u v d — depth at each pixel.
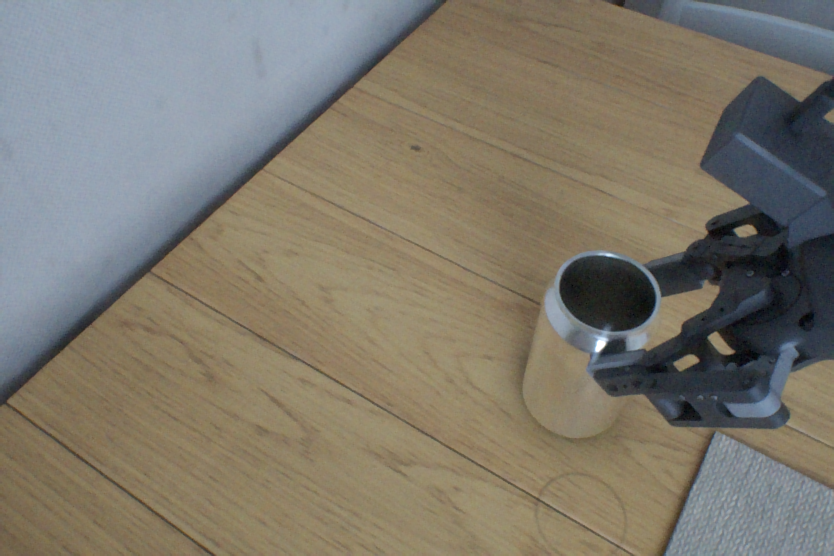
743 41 0.941
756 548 0.423
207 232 0.577
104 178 0.501
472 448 0.465
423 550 0.426
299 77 0.645
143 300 0.536
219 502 0.443
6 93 0.411
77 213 0.494
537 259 0.561
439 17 0.760
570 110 0.669
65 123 0.454
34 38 0.411
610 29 0.748
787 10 1.268
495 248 0.567
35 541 0.428
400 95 0.682
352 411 0.481
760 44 0.936
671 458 0.461
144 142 0.519
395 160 0.628
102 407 0.482
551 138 0.646
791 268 0.326
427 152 0.634
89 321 0.551
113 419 0.477
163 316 0.527
